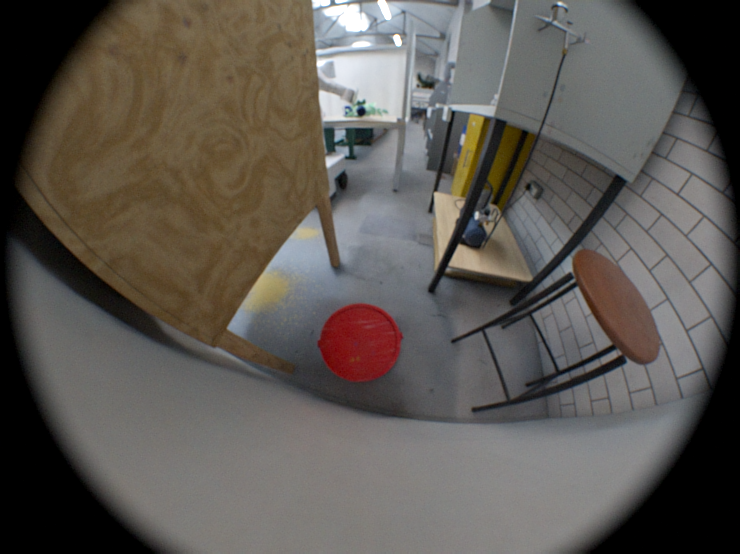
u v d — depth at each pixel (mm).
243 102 238
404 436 265
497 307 894
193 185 206
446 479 95
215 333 289
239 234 336
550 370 564
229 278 324
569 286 410
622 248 329
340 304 922
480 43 552
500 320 495
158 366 110
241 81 210
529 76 221
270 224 434
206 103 172
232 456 62
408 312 894
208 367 246
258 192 364
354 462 119
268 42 209
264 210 400
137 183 118
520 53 191
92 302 80
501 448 175
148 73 69
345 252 1185
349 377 472
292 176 477
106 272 93
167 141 140
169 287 190
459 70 718
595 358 282
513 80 244
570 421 278
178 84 115
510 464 109
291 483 61
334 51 1274
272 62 249
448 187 1959
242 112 247
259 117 291
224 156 248
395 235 1312
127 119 76
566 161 620
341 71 1479
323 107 1840
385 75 1460
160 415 52
